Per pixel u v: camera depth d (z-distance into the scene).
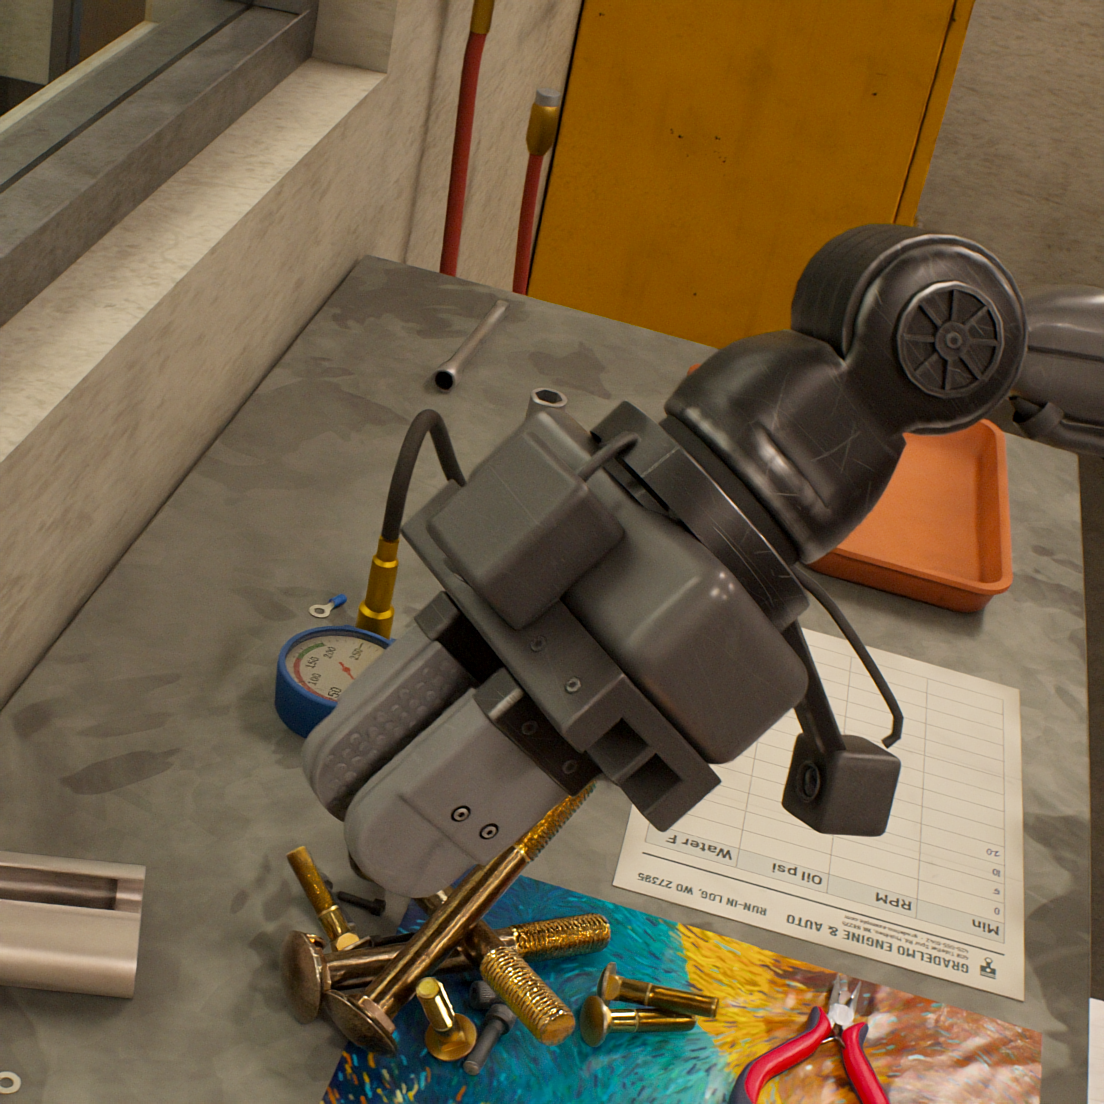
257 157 1.255
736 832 0.986
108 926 0.841
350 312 1.420
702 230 2.374
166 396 1.135
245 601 1.105
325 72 1.409
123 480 1.103
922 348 0.440
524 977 0.814
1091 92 3.231
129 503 1.127
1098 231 3.364
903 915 0.947
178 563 1.128
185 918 0.893
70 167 1.095
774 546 0.457
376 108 1.423
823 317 0.458
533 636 0.455
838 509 0.456
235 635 1.077
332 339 1.381
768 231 2.343
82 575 1.082
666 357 1.425
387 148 1.498
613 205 2.397
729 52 2.236
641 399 1.364
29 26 3.895
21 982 0.832
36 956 0.828
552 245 2.456
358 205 1.461
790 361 0.449
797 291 0.480
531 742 0.466
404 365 1.362
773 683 0.449
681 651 0.433
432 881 0.486
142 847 0.929
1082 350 0.455
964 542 1.250
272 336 1.329
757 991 0.893
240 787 0.973
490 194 2.033
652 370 1.404
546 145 1.841
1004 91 3.290
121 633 1.067
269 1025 0.845
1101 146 3.277
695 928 0.923
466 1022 0.841
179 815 0.951
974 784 1.041
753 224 2.345
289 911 0.905
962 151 3.380
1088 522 3.173
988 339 0.440
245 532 1.163
